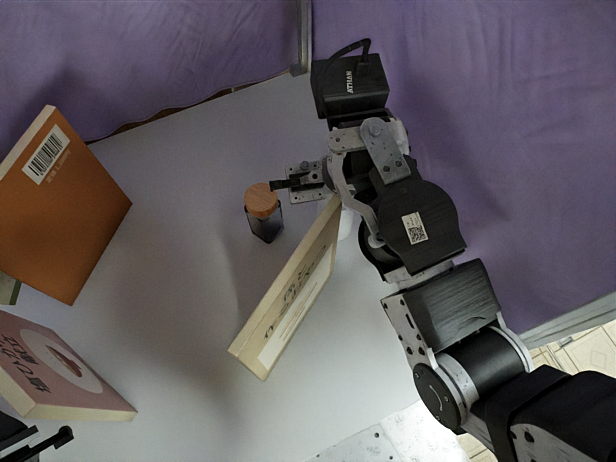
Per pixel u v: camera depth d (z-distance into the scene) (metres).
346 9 0.634
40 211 0.528
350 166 0.375
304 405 0.588
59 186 0.546
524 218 0.427
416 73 0.504
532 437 0.262
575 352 1.324
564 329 0.399
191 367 0.610
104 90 0.711
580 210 0.357
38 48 0.592
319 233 0.430
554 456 0.249
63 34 0.599
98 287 0.660
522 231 0.439
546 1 0.316
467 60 0.431
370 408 0.586
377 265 0.416
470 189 0.505
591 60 0.294
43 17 0.564
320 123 0.790
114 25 0.623
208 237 0.695
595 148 0.317
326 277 0.623
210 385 0.600
